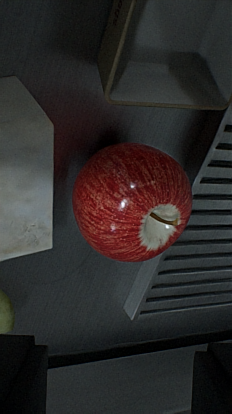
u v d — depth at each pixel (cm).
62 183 42.7
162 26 38.8
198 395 8.8
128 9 33.7
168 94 39.3
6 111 33.2
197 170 46.3
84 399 49.3
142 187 38.1
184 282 55.4
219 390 7.4
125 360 54.6
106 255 40.8
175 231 40.8
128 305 53.2
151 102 37.9
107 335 55.2
